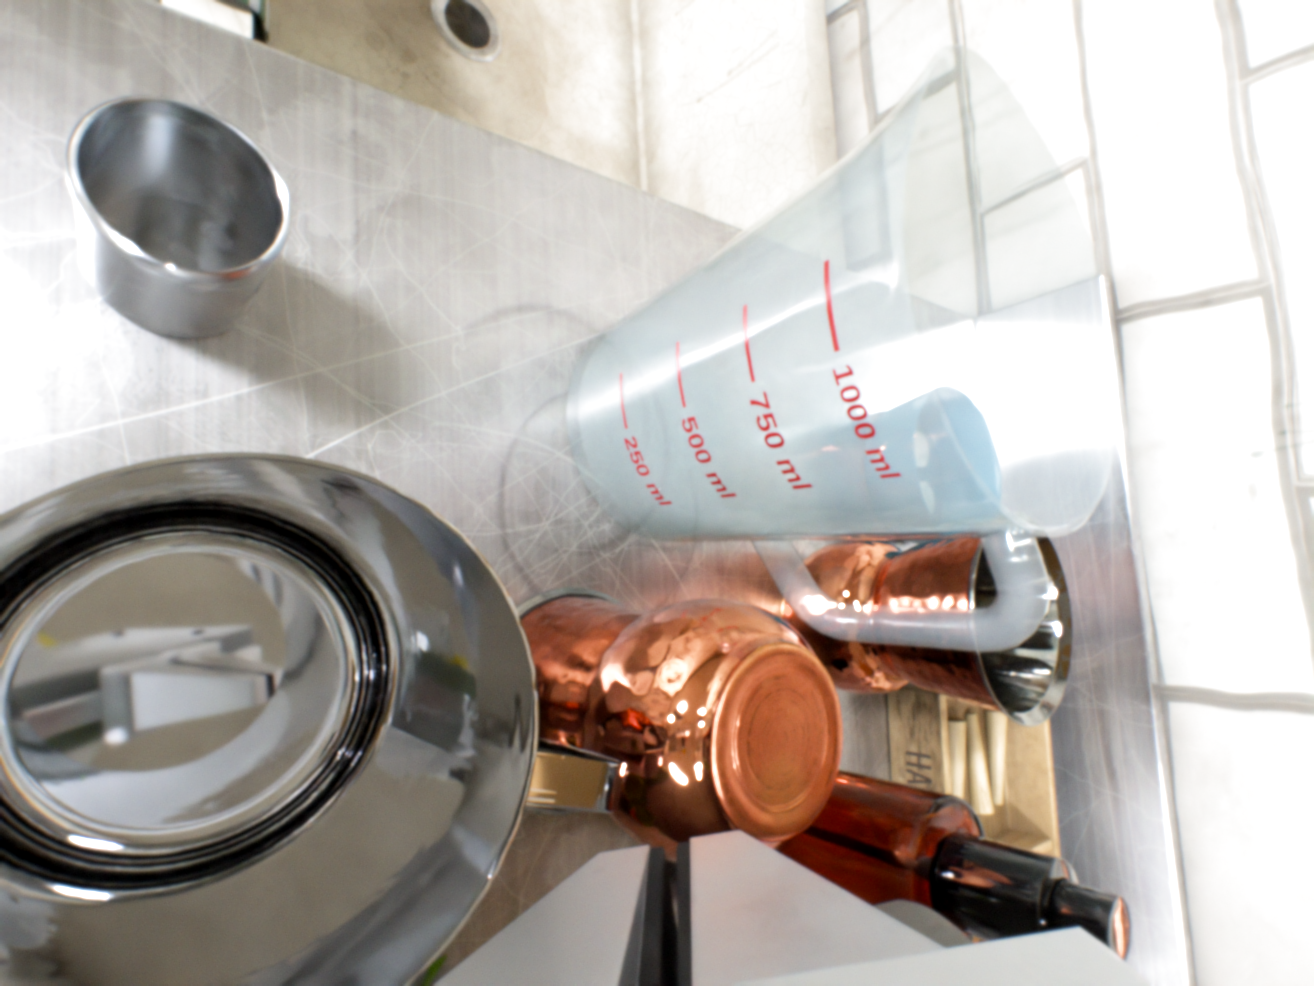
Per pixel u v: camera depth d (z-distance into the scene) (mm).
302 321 208
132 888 154
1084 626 422
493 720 134
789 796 170
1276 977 360
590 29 709
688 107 679
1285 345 362
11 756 157
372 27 564
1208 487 387
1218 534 383
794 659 176
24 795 158
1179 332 398
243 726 186
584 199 279
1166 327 403
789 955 51
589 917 66
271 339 202
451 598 141
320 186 215
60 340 172
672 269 305
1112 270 426
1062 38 451
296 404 204
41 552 137
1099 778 414
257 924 135
